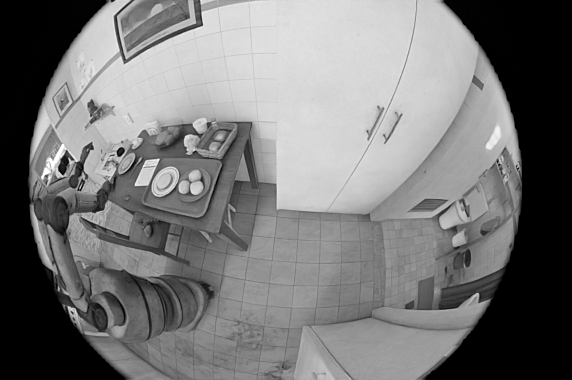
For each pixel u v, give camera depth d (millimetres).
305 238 1285
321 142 671
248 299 999
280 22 276
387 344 295
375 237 1247
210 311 912
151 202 643
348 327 692
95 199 291
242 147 836
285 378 514
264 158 1276
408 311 524
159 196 643
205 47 538
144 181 717
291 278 1100
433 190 798
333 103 498
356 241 1243
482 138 253
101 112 638
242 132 907
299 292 1031
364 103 467
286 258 1194
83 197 211
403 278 970
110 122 902
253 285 1068
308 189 1026
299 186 1006
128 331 168
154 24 317
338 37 289
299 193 1084
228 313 918
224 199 664
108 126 944
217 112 917
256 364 625
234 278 1095
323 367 281
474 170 467
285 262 1176
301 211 1425
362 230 1297
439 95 299
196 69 647
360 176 840
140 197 662
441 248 1031
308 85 455
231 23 435
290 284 1072
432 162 597
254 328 852
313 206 1244
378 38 247
